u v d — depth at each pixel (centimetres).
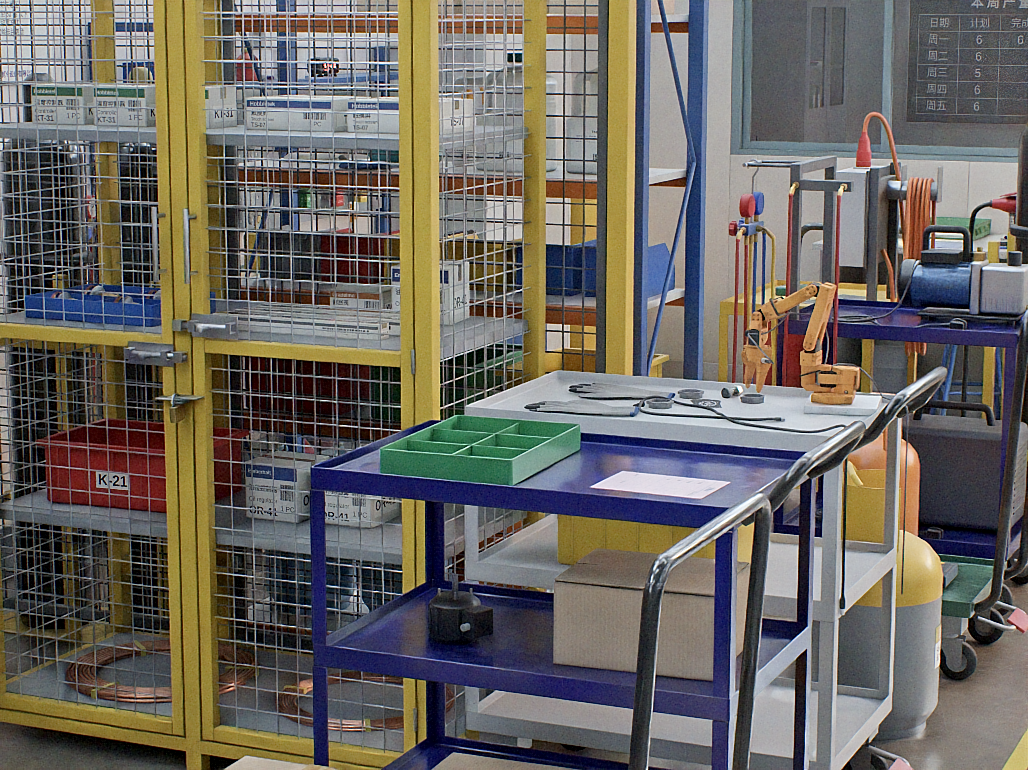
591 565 396.4
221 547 542.7
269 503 490.1
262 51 766.7
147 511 499.0
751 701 342.2
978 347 939.0
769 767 434.8
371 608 563.9
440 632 400.9
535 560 463.3
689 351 545.0
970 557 590.8
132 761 493.9
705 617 378.4
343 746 470.2
